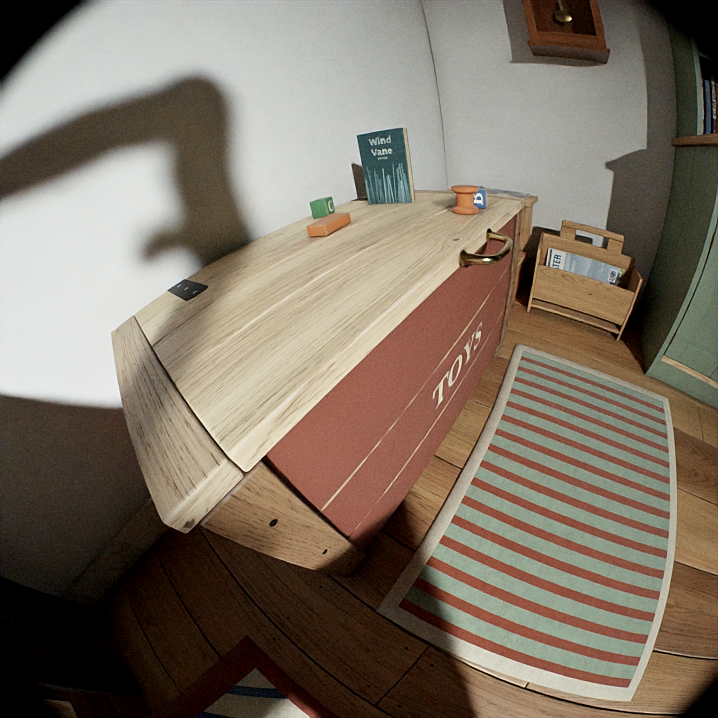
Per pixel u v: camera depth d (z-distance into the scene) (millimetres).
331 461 235
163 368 208
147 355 230
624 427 524
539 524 435
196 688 228
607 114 433
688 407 483
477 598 363
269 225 542
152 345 245
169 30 134
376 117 619
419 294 234
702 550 213
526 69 492
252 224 509
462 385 540
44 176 142
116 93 159
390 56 517
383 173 495
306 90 424
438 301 301
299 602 406
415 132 776
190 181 362
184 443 138
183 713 165
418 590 398
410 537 484
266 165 465
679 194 378
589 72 351
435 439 515
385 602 390
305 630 361
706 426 412
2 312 158
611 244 656
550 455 539
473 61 574
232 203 451
